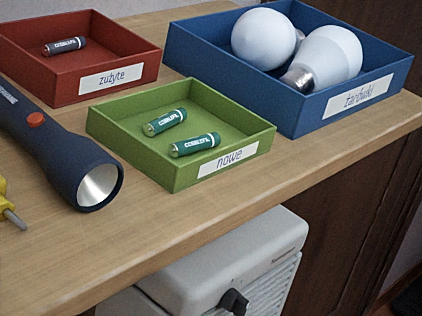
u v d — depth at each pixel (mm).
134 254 413
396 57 697
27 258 391
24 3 614
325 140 586
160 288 695
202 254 723
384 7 1192
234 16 689
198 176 484
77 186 415
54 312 370
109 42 630
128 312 741
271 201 511
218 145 535
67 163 421
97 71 546
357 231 1729
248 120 553
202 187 487
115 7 702
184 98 585
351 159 593
